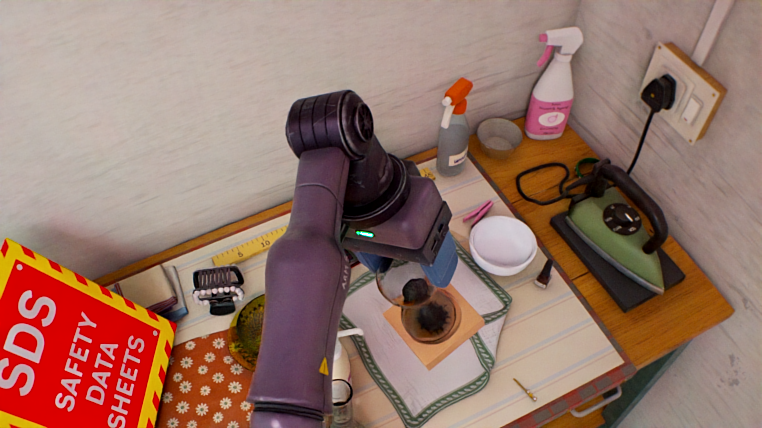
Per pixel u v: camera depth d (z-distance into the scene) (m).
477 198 1.216
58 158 0.943
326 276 0.400
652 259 1.054
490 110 1.309
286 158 1.170
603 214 1.097
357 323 1.077
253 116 1.056
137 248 1.181
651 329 1.064
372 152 0.467
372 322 1.066
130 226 1.128
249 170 1.153
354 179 0.465
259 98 1.031
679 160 1.094
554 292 1.100
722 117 0.961
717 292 1.096
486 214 1.195
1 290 0.822
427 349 0.682
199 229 1.217
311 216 0.416
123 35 0.834
